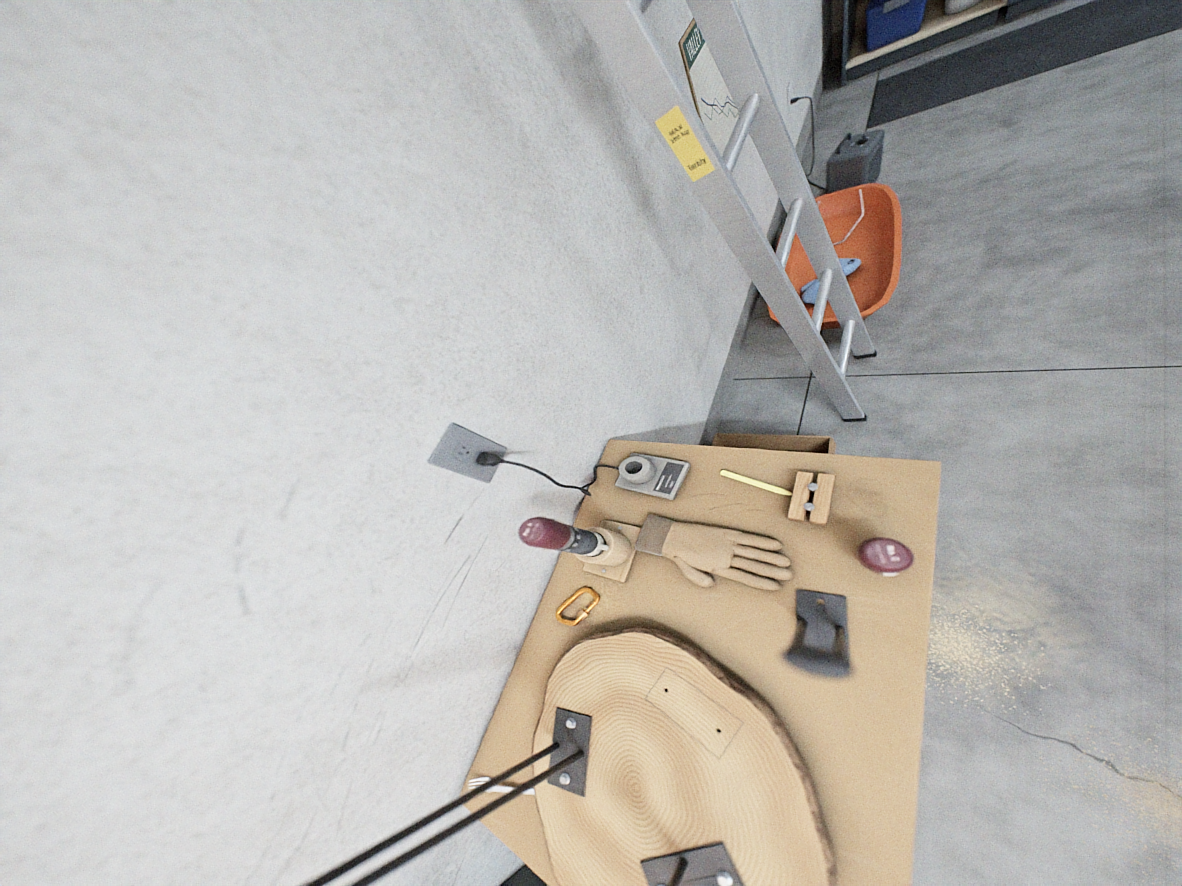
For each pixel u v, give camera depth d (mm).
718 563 604
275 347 373
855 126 2174
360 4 391
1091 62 1658
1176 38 1529
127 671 322
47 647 287
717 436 1426
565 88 639
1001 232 1464
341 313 415
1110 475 999
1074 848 761
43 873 300
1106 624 881
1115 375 1095
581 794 521
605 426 886
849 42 2332
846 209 1847
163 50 293
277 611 404
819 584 551
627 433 977
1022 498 1056
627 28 482
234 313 346
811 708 489
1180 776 747
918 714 444
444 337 520
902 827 409
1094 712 829
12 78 245
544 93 604
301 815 452
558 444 753
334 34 377
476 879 729
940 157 1781
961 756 883
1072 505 1004
